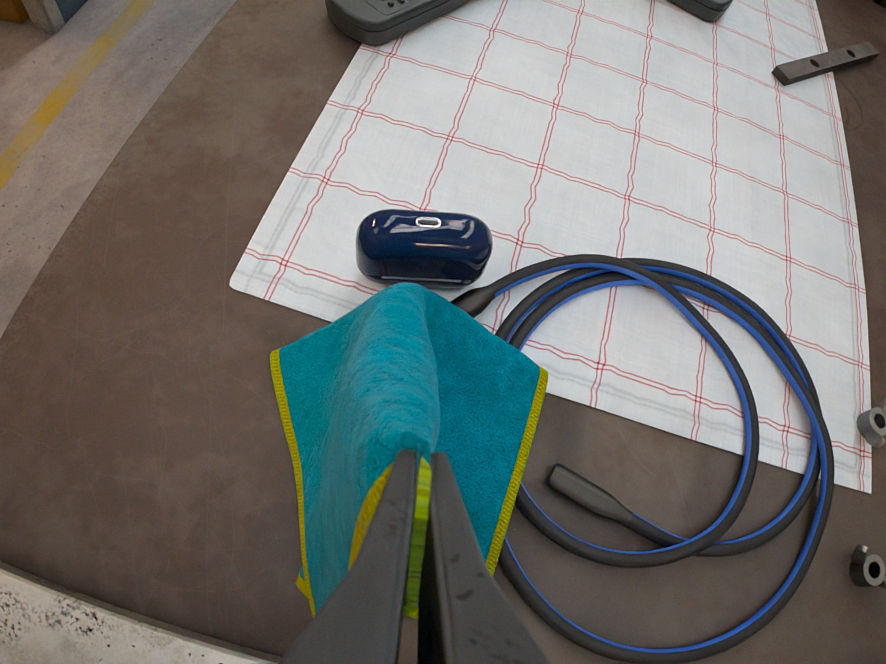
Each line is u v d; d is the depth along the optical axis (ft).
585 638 0.702
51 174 3.878
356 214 0.939
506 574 0.734
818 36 1.392
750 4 1.393
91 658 0.577
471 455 0.771
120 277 0.845
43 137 4.003
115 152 4.018
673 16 1.298
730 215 1.049
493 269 0.929
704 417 0.872
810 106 1.241
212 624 0.674
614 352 0.896
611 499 0.775
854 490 0.856
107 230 0.875
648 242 0.993
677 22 1.289
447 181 0.988
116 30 4.546
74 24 4.538
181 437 0.764
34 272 3.556
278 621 0.687
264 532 0.730
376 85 1.063
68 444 0.736
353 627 0.205
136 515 0.714
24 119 4.054
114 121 4.134
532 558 0.759
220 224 0.904
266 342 0.835
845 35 1.434
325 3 1.153
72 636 0.583
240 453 0.767
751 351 0.931
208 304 0.847
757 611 0.760
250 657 0.610
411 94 1.064
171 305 0.838
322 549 0.604
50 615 0.588
